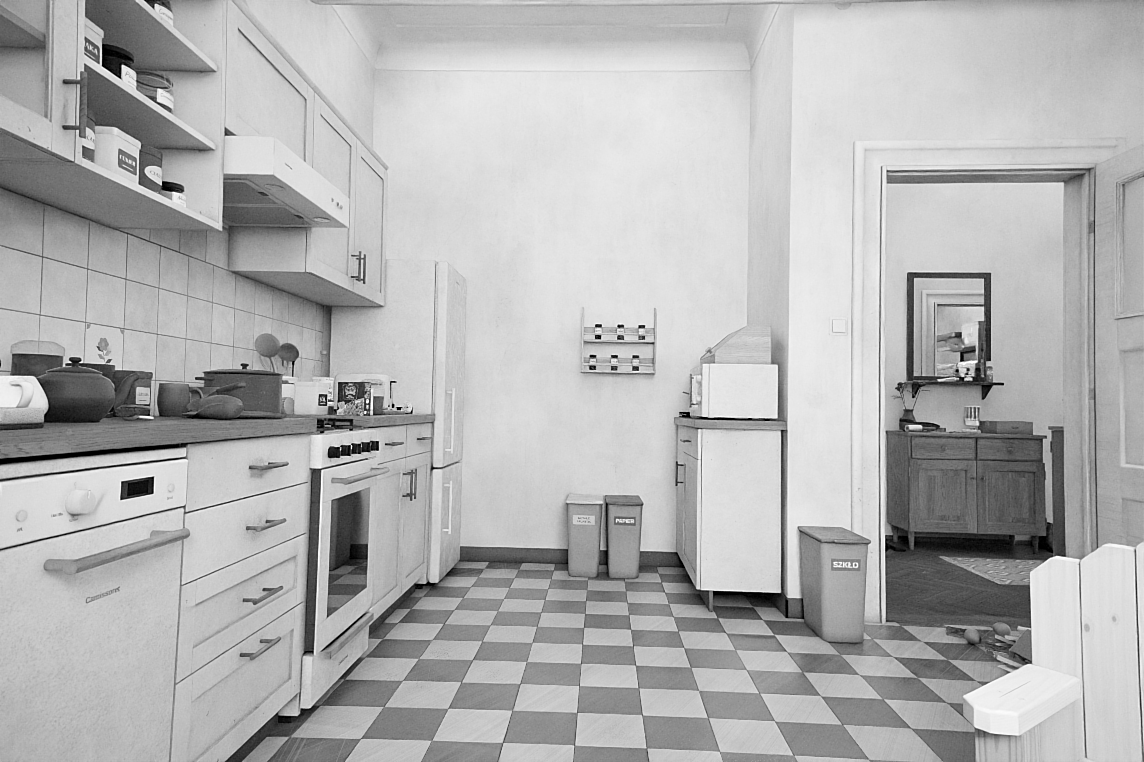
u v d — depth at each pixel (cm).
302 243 264.2
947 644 286.1
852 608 283.2
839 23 325.0
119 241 206.9
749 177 415.5
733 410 325.0
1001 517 475.9
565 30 408.9
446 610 315.6
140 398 189.7
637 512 379.2
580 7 387.7
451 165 424.4
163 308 227.1
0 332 168.1
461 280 389.1
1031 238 520.0
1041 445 478.6
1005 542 510.8
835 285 320.5
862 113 323.1
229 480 161.6
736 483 322.7
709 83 420.3
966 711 130.8
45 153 144.0
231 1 208.6
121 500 125.4
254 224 259.4
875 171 320.3
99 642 121.8
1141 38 319.7
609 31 409.1
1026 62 321.1
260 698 181.1
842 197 321.9
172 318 231.7
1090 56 320.2
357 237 313.1
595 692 228.5
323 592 207.6
